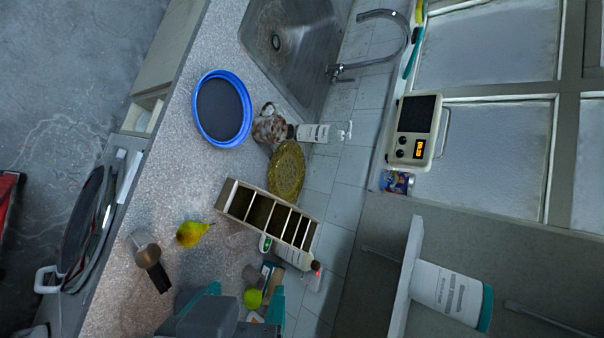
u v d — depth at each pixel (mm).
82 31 932
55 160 924
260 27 828
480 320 370
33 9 815
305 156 915
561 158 576
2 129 798
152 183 456
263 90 670
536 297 455
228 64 559
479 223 550
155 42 973
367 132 814
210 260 604
